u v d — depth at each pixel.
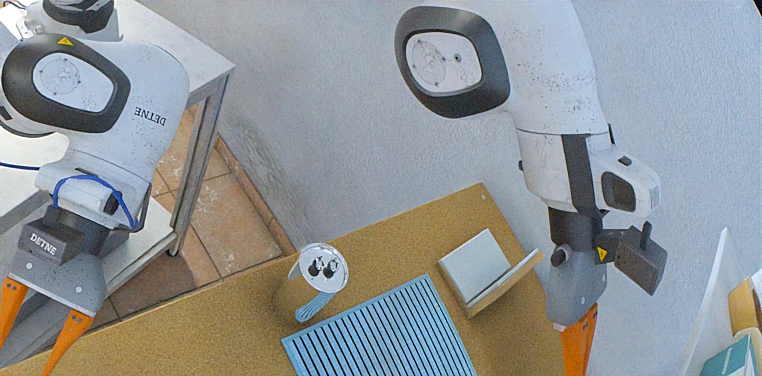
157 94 0.476
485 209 0.735
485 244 0.693
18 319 1.453
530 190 0.263
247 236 1.704
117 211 0.498
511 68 0.223
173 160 1.800
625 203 0.178
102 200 0.456
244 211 1.732
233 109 1.587
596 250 0.232
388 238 0.719
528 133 0.238
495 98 0.247
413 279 0.696
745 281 0.133
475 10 0.224
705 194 0.243
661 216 0.366
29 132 0.556
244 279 0.705
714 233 0.245
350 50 0.966
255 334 0.682
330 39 1.007
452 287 0.684
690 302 0.339
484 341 0.664
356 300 0.691
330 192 1.312
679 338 0.379
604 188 0.192
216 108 1.043
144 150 0.497
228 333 0.684
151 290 1.658
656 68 0.248
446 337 0.667
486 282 0.673
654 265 0.172
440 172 0.888
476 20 0.224
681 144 0.263
